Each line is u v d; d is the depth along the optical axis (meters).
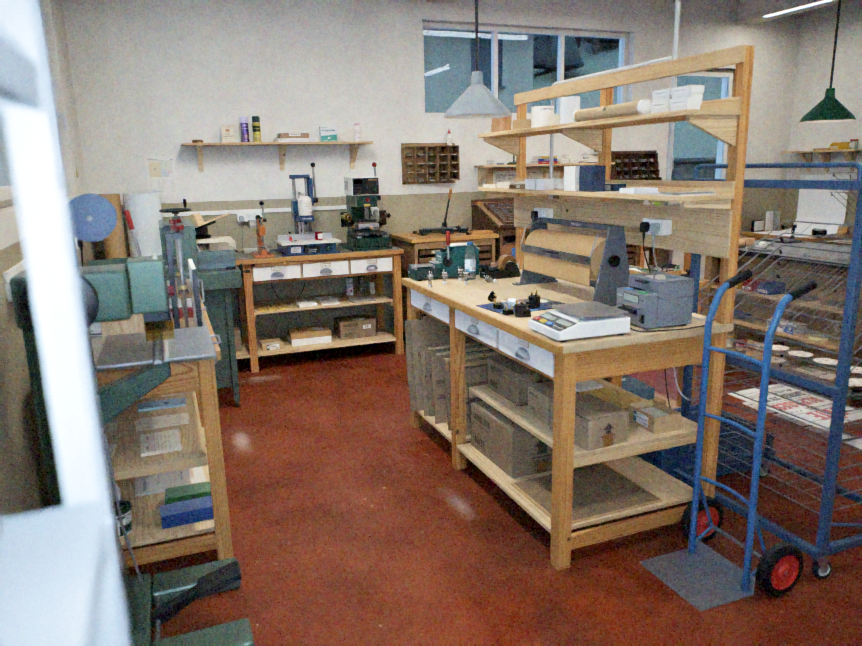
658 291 2.566
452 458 3.532
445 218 5.945
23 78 0.418
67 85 4.645
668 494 2.904
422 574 2.614
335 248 5.322
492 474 3.129
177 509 2.756
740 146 2.499
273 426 4.158
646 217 2.988
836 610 2.352
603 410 2.694
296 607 2.434
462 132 6.150
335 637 2.274
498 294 3.371
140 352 2.042
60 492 2.052
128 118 5.156
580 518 2.708
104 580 0.600
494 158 6.316
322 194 5.806
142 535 2.671
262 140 5.539
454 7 5.889
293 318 5.935
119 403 2.100
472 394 3.421
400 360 5.518
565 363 2.430
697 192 2.503
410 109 5.932
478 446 3.383
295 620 2.364
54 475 2.036
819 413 2.704
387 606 2.428
